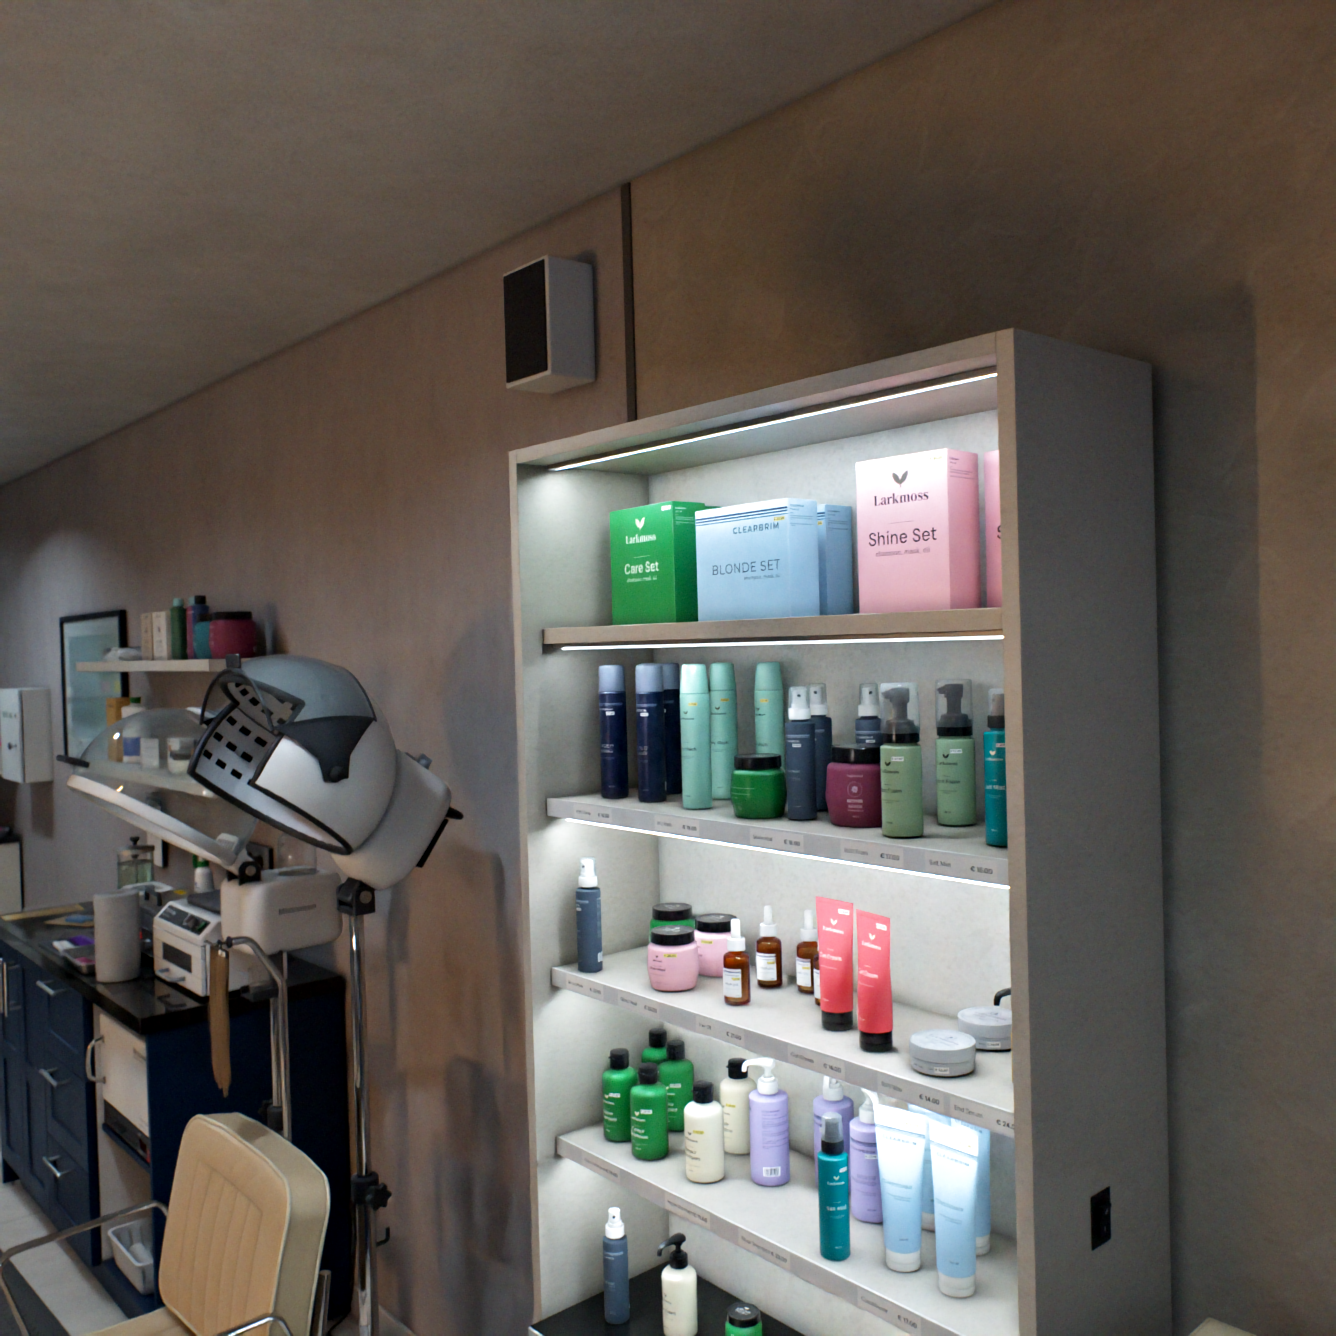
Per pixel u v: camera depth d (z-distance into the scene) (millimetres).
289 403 3328
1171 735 1468
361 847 2328
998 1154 1640
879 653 1767
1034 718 1286
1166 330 1456
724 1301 2026
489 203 2292
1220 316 1407
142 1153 3017
